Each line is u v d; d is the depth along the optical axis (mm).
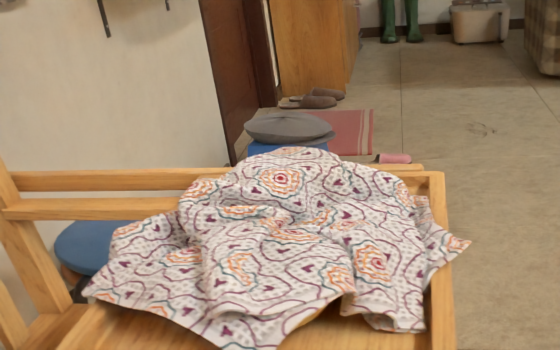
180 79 1983
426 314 491
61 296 859
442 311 466
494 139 2664
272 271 454
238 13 3046
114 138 1516
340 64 3418
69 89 1324
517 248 1822
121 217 759
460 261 1781
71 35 1343
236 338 413
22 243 805
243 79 3082
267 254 475
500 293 1621
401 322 471
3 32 1114
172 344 481
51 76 1259
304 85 3498
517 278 1679
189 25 2092
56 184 796
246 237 466
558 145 2543
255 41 3216
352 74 3922
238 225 498
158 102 1797
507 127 2790
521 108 3025
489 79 3559
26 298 1142
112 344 487
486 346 1433
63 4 1317
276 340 407
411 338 465
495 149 2557
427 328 474
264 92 3344
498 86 3411
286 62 3446
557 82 3393
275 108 3357
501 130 2760
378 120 3027
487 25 4349
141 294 480
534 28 3640
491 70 3743
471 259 1786
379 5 4894
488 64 3885
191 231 552
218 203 596
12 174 802
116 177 779
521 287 1639
